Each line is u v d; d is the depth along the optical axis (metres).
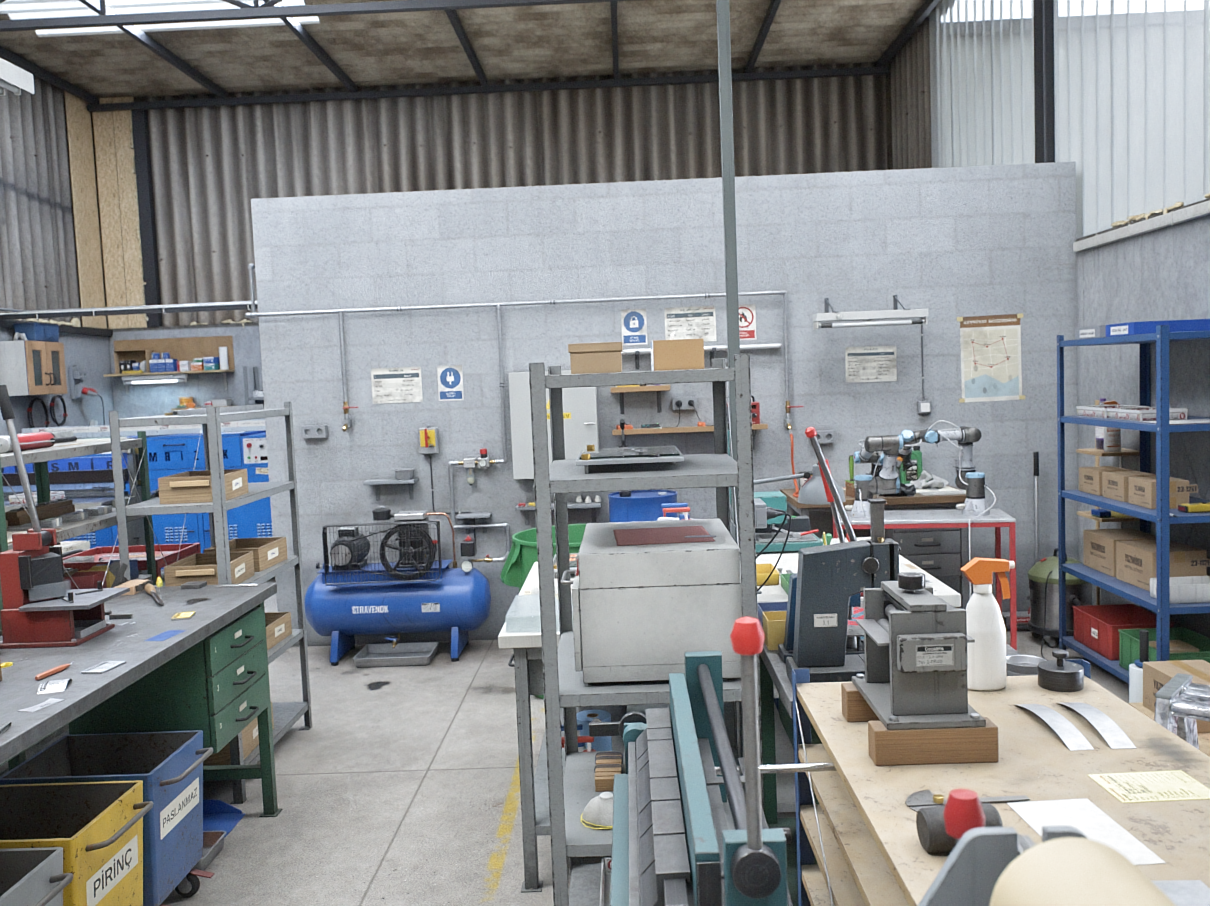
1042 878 0.729
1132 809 1.454
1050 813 1.450
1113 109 5.439
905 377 5.944
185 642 2.941
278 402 6.027
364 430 6.029
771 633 2.539
